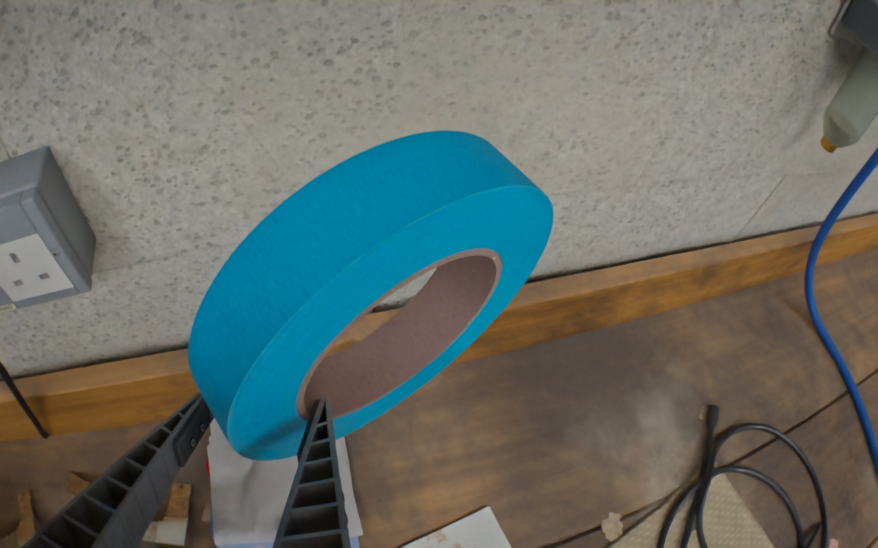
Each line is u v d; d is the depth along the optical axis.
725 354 0.586
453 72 0.272
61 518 0.086
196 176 0.273
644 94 0.327
